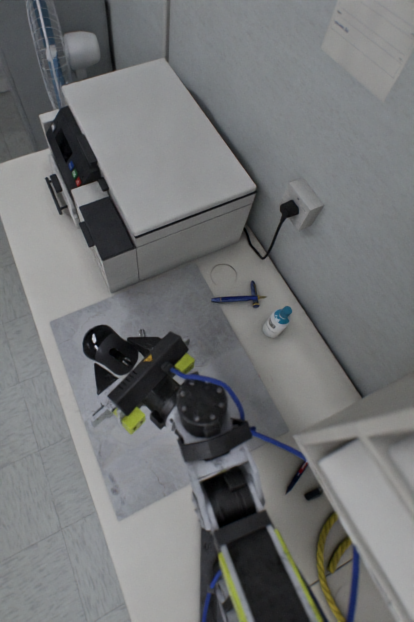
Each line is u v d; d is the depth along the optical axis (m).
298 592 0.388
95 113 0.911
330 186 0.720
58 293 0.951
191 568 0.704
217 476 0.492
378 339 0.754
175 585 0.693
